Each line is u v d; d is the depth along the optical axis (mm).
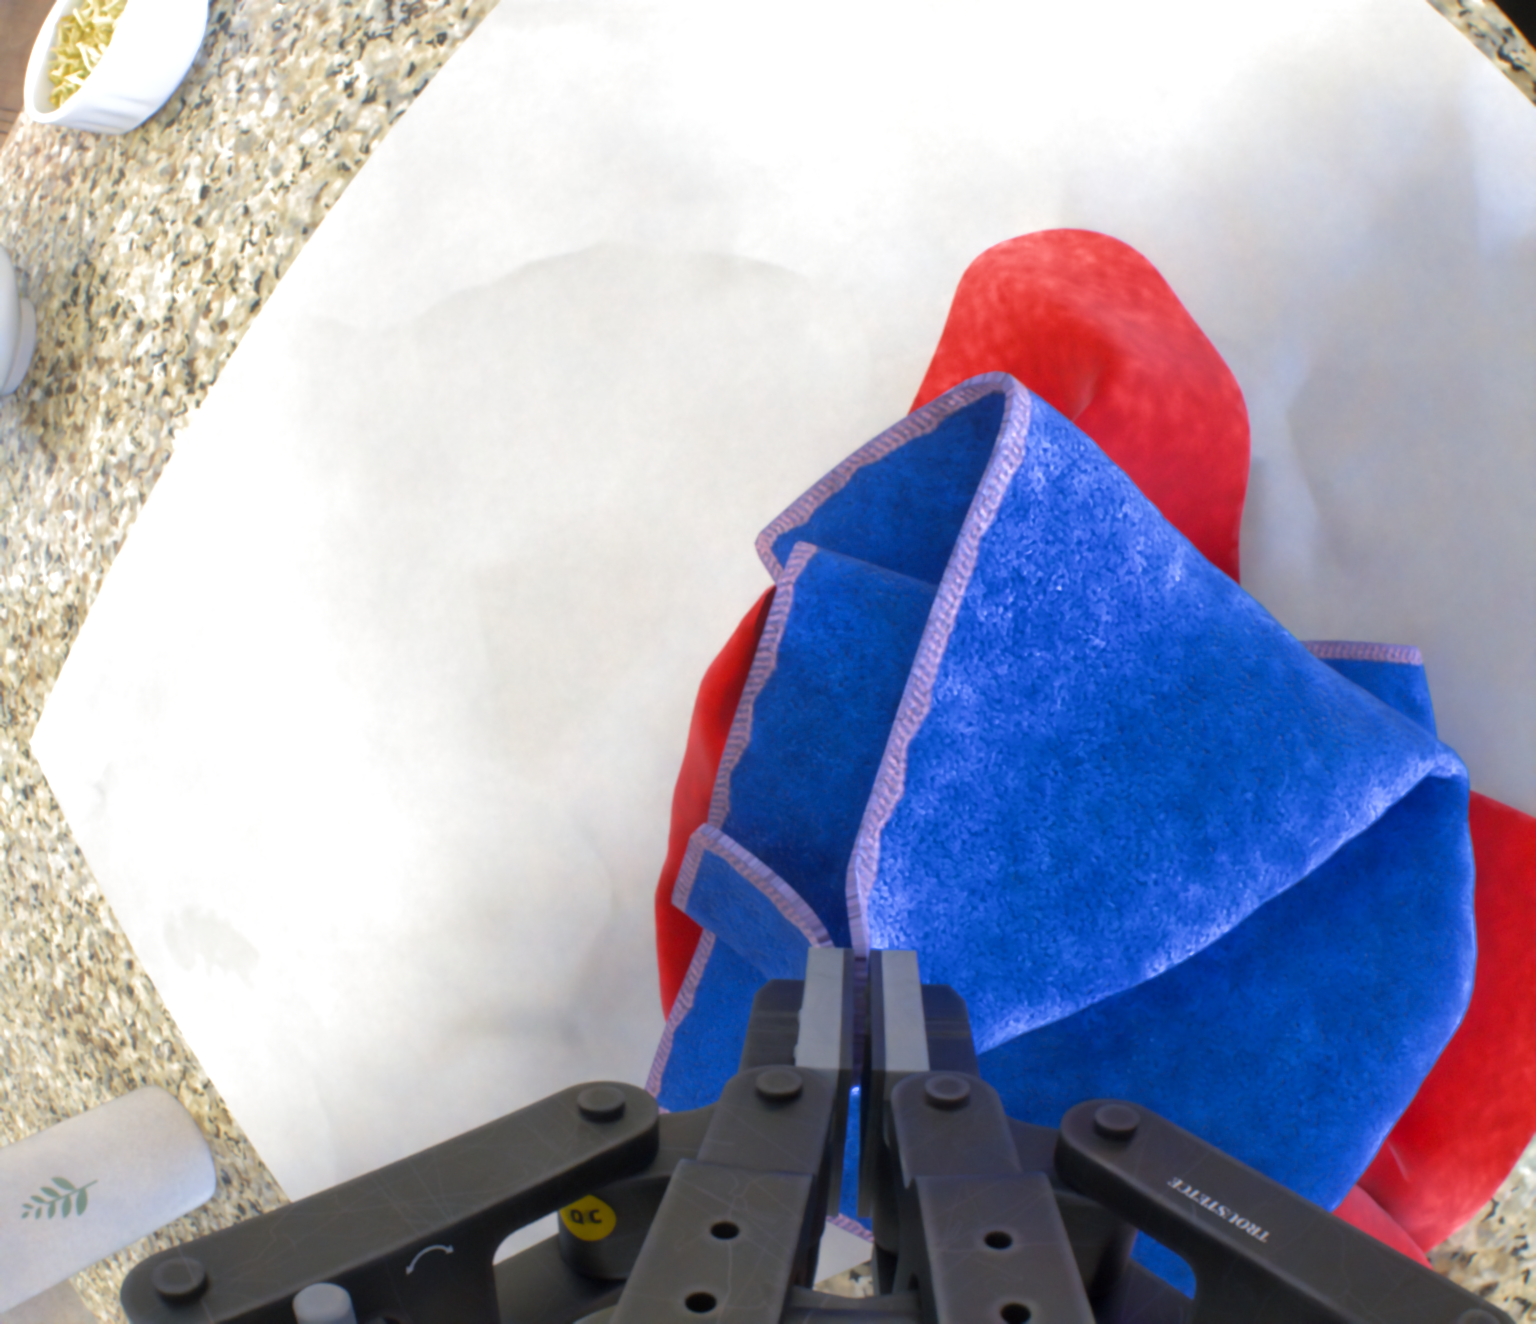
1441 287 134
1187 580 151
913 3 172
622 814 246
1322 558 160
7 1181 297
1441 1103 159
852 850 169
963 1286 70
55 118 266
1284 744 142
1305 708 144
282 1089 332
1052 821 154
